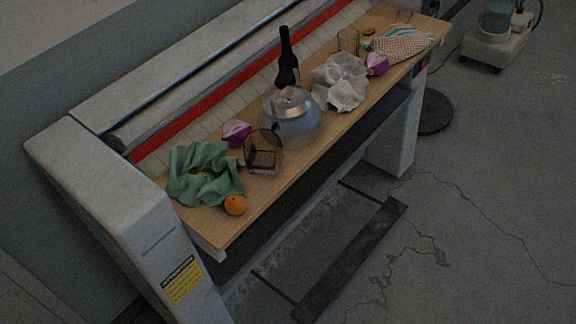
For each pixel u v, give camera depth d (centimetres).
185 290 113.3
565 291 172.2
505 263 183.0
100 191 93.6
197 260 111.5
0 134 109.4
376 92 122.9
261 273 192.8
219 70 122.7
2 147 111.2
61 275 144.6
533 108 242.0
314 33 142.4
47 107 115.7
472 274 181.5
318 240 200.8
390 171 214.9
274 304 182.5
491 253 186.8
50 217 131.4
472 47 261.7
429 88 258.5
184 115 111.2
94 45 118.1
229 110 123.0
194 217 100.6
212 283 122.7
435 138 235.1
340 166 146.4
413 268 186.3
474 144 229.2
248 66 121.8
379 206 209.7
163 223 95.1
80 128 108.7
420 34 135.2
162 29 132.3
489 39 251.7
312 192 140.3
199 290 118.6
